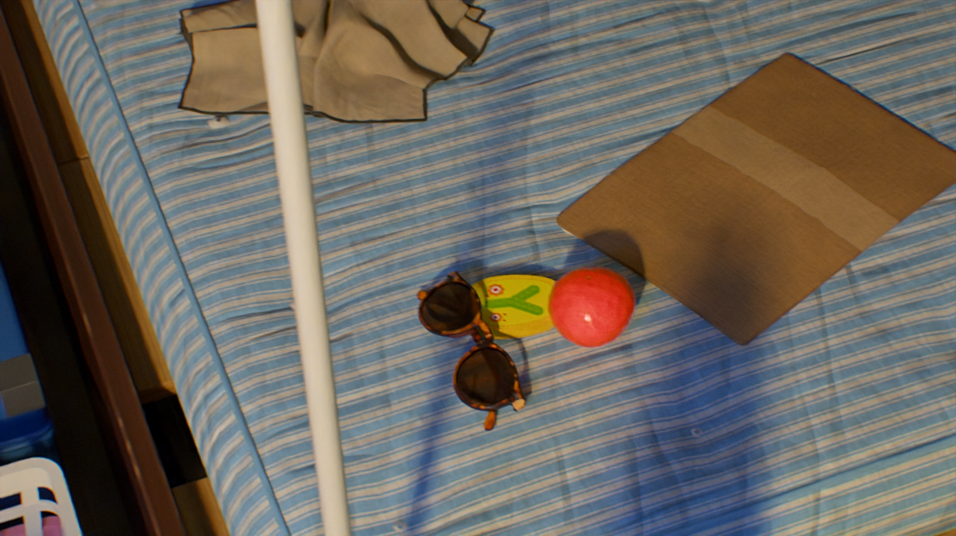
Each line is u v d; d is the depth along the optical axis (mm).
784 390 1514
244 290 1602
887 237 1629
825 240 1613
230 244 1638
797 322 1562
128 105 1766
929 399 1503
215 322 1580
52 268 2042
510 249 1629
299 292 996
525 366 1535
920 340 1551
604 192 1668
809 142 1692
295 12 1837
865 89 1757
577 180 1686
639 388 1518
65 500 1557
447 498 1454
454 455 1476
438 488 1460
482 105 1752
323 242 1638
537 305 1562
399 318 1574
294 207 952
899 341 1548
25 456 1774
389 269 1615
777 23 1825
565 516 1434
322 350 1027
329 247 1633
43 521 1639
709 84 1765
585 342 1516
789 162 1672
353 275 1614
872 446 1474
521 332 1548
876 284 1590
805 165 1669
